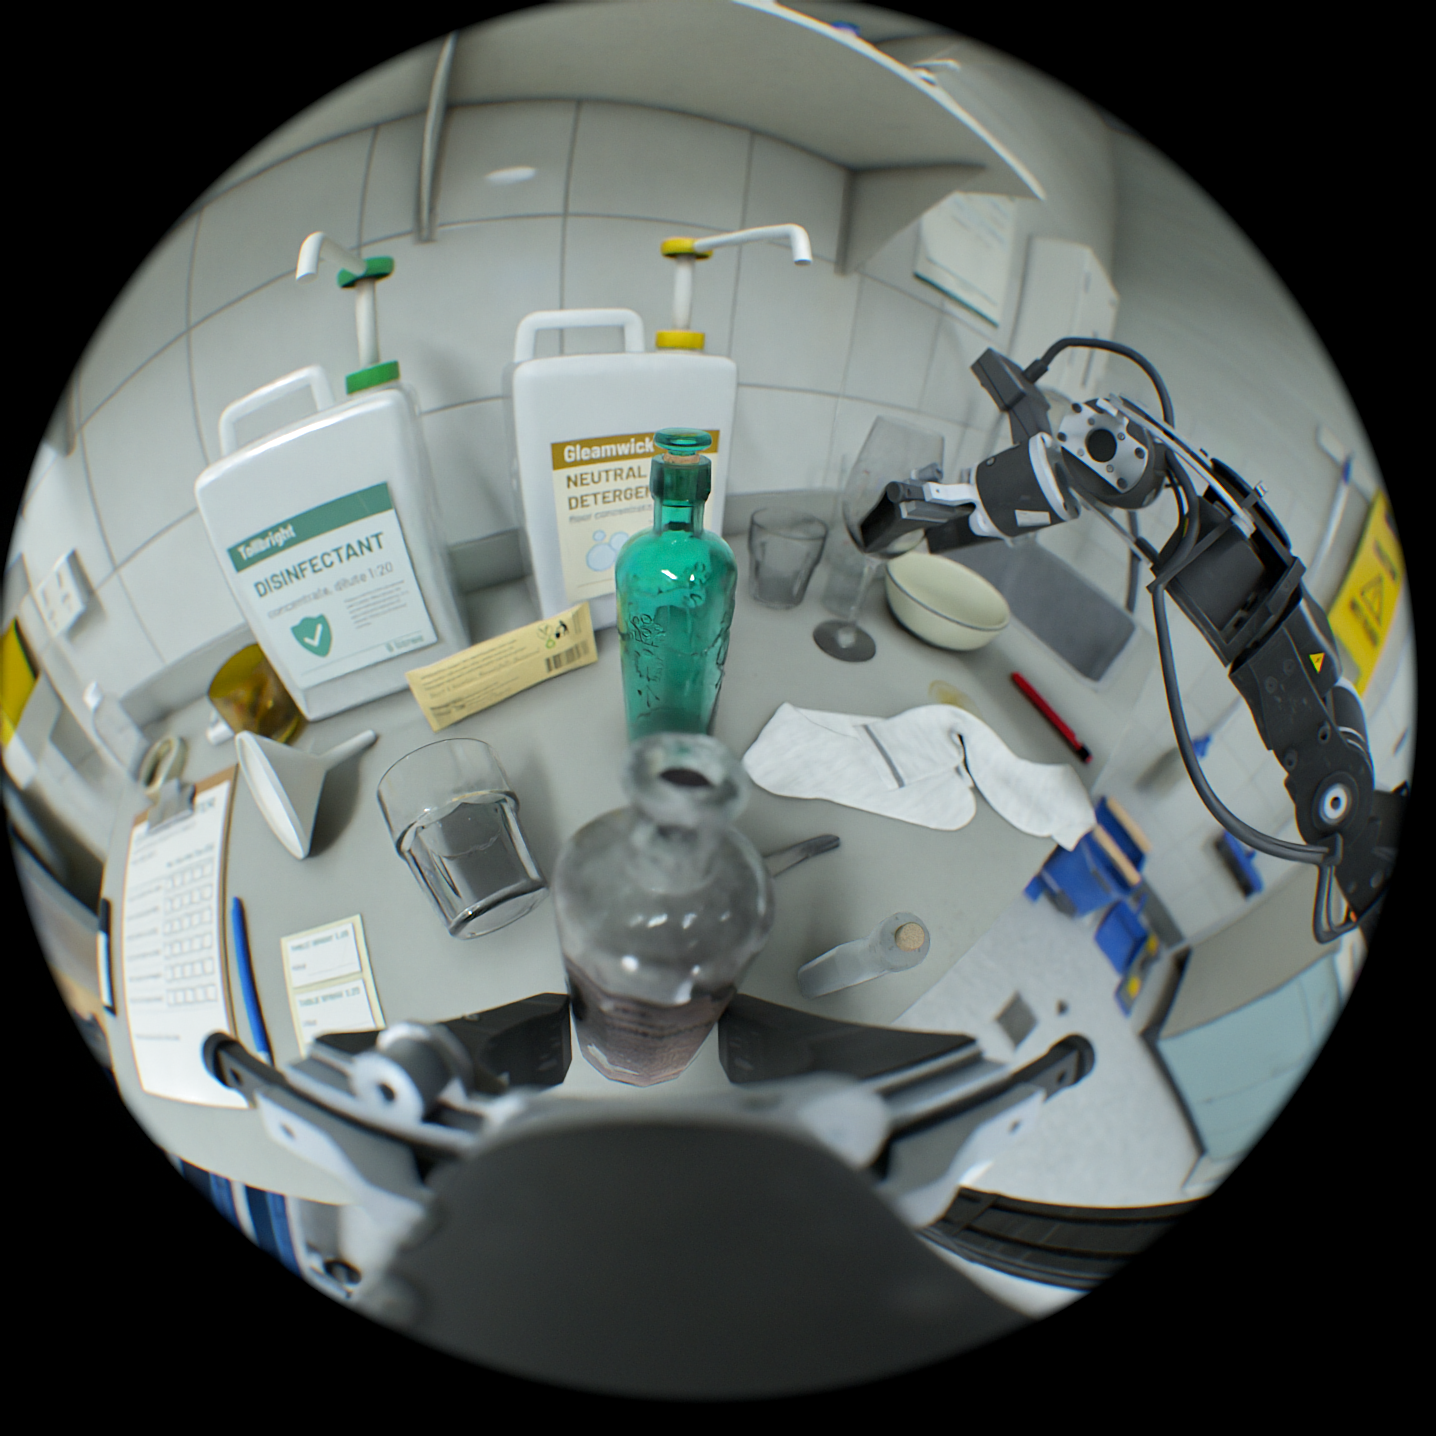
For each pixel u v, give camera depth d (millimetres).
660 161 197
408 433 209
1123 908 951
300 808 191
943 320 469
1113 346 106
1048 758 339
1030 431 177
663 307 341
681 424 301
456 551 413
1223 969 439
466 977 189
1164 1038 482
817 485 623
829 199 275
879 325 448
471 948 202
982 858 266
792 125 154
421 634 304
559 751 311
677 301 265
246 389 166
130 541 135
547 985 195
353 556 232
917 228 325
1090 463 140
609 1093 156
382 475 213
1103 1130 405
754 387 461
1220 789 681
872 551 308
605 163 183
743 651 409
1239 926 491
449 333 264
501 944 207
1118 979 798
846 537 635
